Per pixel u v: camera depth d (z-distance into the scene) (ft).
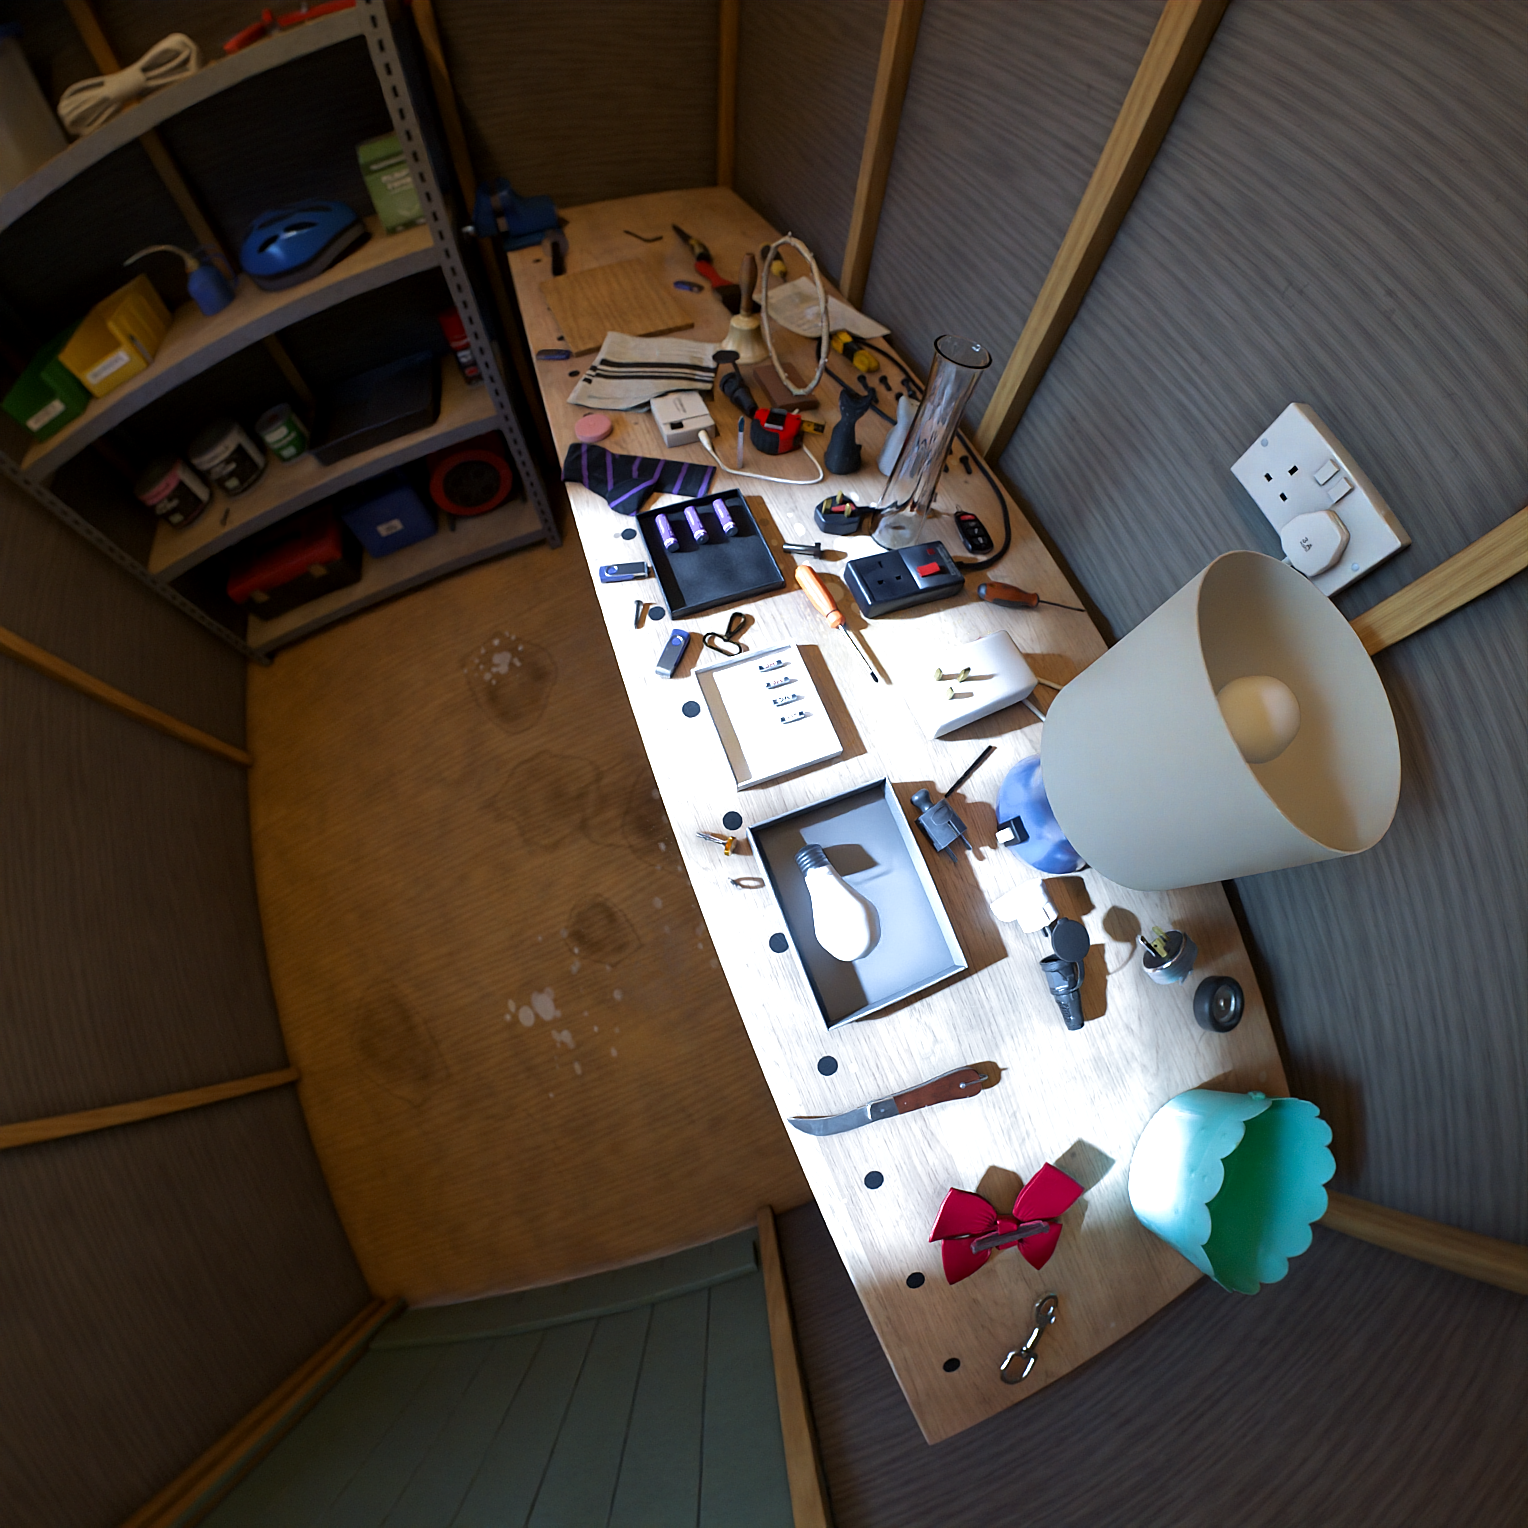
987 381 2.105
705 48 2.158
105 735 2.621
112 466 2.741
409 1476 1.309
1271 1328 1.047
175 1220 1.880
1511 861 0.750
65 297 1.519
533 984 4.016
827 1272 2.679
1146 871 1.071
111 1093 1.882
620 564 1.879
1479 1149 0.786
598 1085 3.832
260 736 4.402
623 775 4.549
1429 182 0.379
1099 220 1.138
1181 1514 0.612
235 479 3.074
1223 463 1.292
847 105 1.803
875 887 1.630
